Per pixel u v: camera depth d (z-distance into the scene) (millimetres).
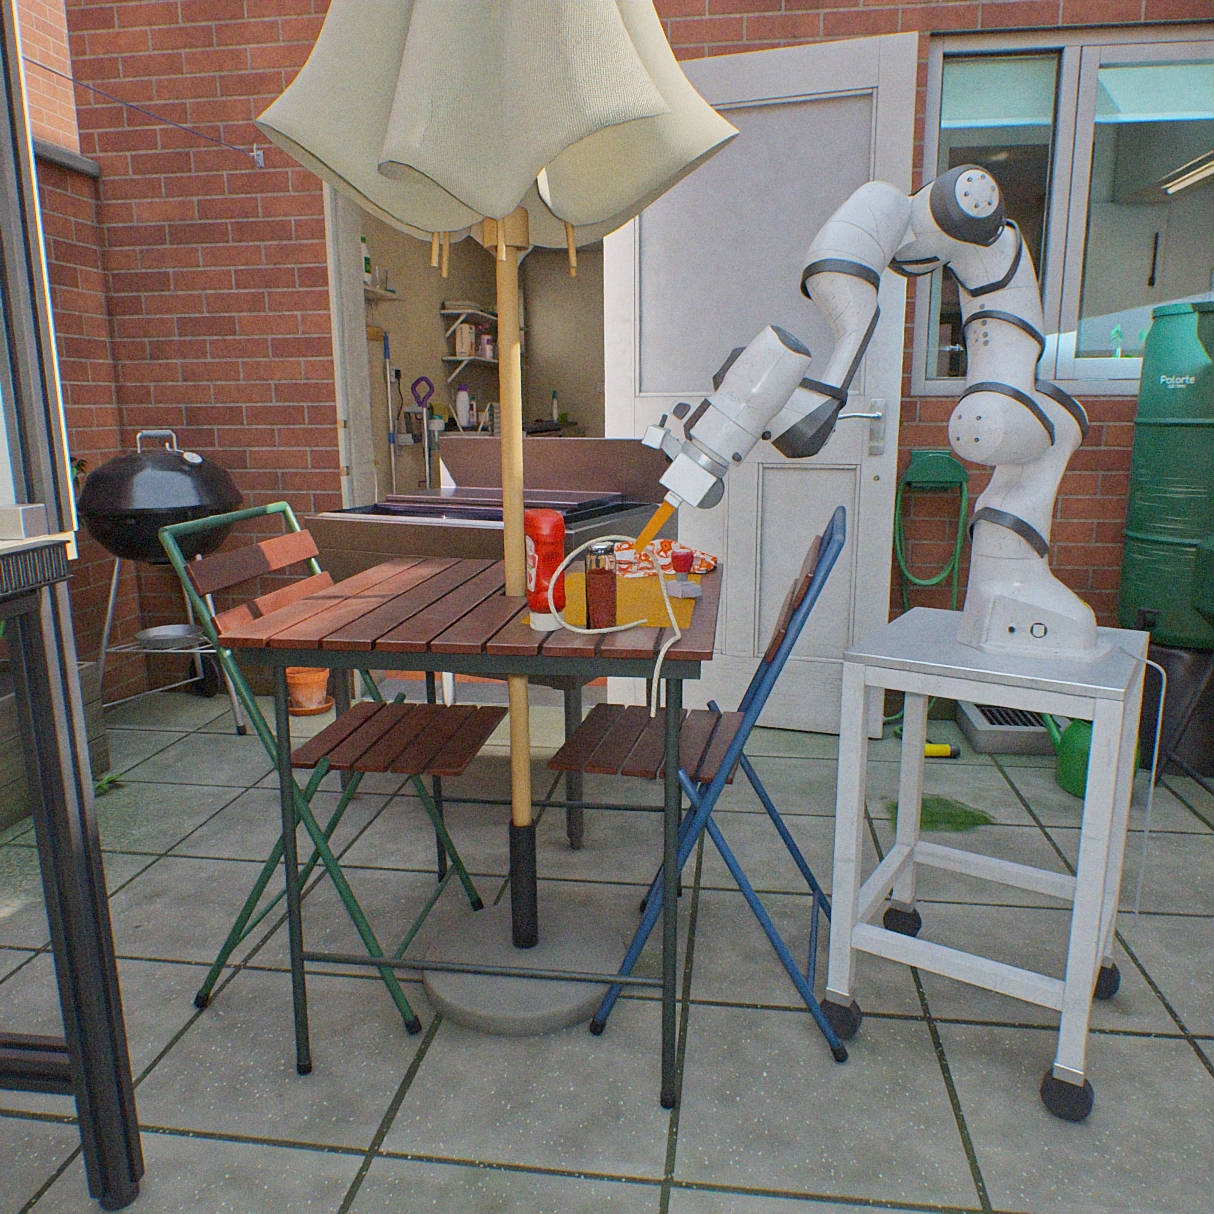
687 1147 1346
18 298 1016
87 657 3198
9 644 1082
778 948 1500
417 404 5467
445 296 6378
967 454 1376
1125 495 2944
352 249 3269
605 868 2164
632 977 1400
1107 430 2912
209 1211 1240
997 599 1425
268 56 3014
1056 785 2611
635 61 1275
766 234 2803
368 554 2302
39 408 1046
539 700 3394
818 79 2653
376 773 2735
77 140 5070
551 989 1637
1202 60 2700
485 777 2700
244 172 3100
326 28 1364
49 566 1025
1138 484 2669
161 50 3054
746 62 2707
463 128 1312
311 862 1971
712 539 3032
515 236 1477
